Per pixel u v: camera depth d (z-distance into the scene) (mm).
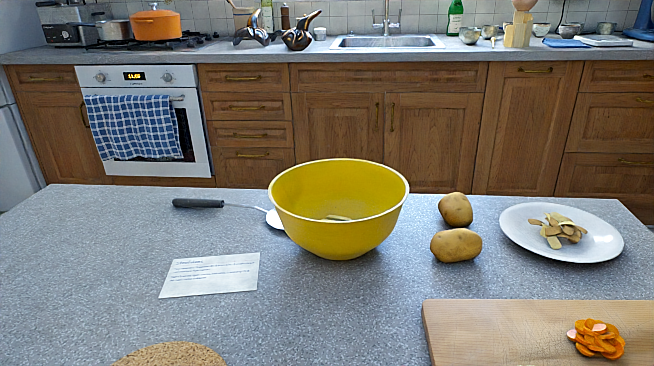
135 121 2035
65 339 573
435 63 1870
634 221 800
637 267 677
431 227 800
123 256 743
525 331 538
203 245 767
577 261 665
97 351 553
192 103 2039
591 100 1867
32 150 2329
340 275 679
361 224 623
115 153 2152
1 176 2318
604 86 1835
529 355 504
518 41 1838
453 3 2170
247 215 860
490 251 727
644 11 2006
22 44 2247
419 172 2115
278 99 2026
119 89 2049
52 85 2125
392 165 2113
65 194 968
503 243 747
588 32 2226
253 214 863
